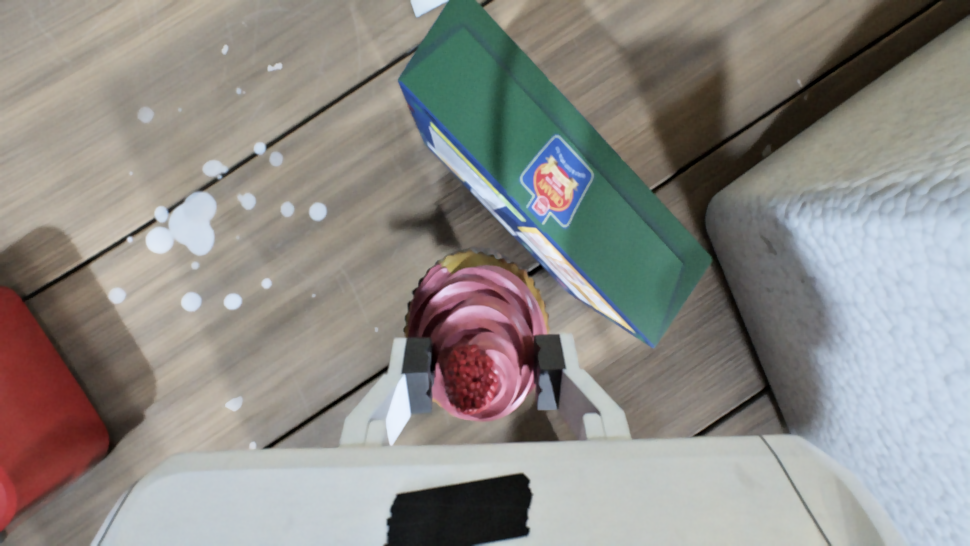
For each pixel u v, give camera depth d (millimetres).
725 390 309
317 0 278
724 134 298
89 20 271
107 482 288
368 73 283
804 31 297
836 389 241
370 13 280
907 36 302
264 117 280
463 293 174
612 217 165
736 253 274
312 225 286
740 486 113
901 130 207
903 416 207
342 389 293
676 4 291
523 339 171
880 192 177
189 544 106
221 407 289
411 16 282
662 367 305
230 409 290
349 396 295
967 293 157
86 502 288
